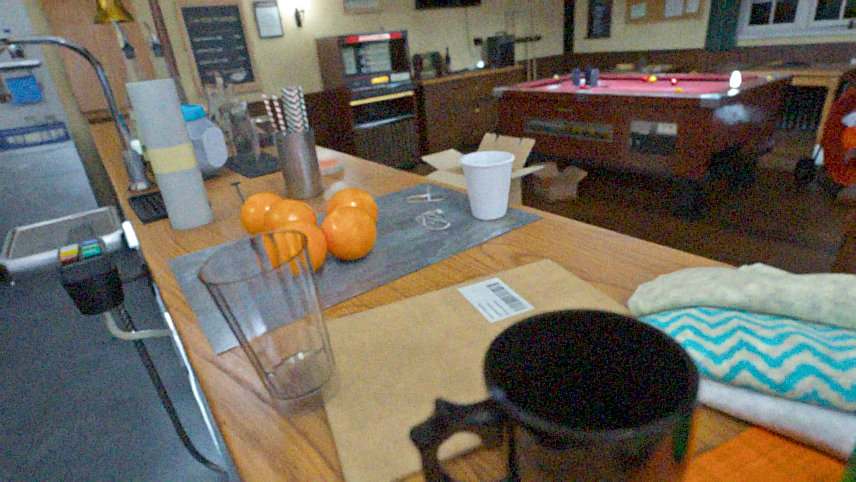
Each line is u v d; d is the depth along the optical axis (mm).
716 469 288
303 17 4369
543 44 6502
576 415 279
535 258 578
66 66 3117
